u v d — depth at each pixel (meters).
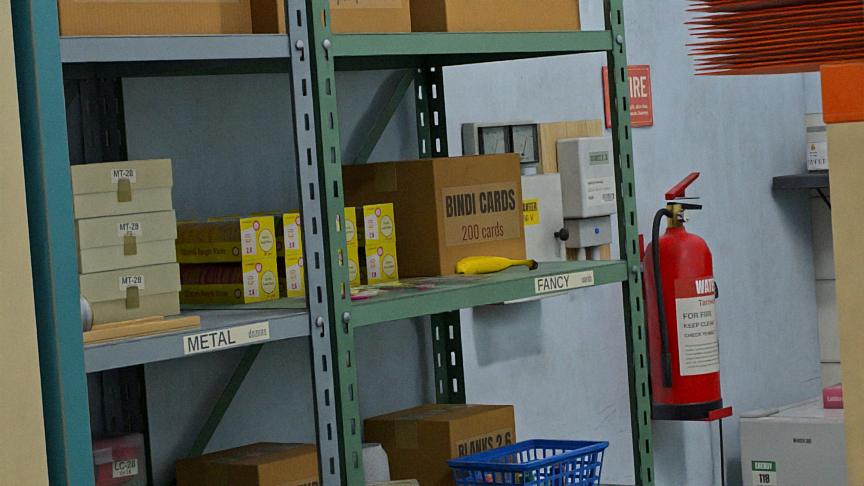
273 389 3.831
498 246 3.896
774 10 1.215
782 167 5.238
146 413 3.505
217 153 3.736
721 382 4.997
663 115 4.834
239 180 3.777
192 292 3.533
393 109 4.071
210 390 3.709
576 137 4.532
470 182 3.841
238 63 3.294
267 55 3.149
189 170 3.683
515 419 4.381
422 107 4.132
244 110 3.791
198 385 3.687
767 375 5.159
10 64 2.146
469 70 4.291
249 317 3.170
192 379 3.676
